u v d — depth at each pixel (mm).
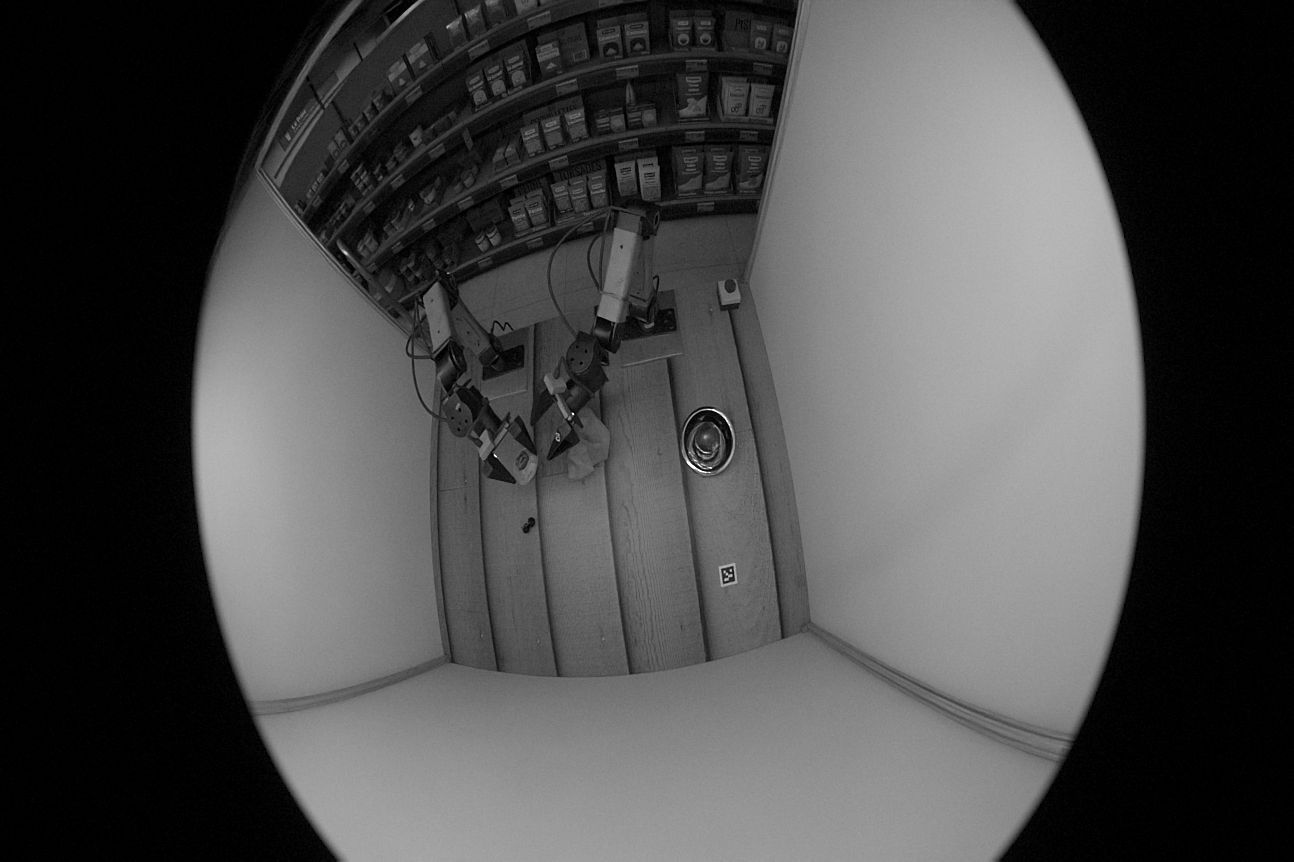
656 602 845
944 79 134
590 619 835
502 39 814
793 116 505
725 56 1123
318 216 1063
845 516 600
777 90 1604
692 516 900
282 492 257
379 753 208
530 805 262
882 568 455
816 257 584
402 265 1673
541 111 1337
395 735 286
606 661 803
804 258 638
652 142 1546
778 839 183
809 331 684
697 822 244
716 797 286
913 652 336
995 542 194
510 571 869
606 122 1432
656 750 425
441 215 1510
